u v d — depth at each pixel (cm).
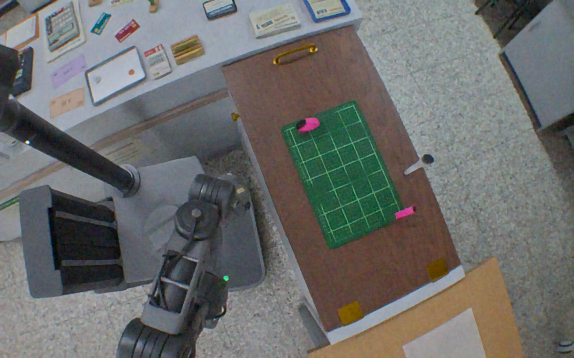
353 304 95.7
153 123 121.7
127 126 118.9
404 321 97.0
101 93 103.0
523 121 205.6
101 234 84.3
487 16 220.8
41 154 106.6
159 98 111.1
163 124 130.3
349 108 106.2
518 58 194.6
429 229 100.3
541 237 191.1
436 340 95.7
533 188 197.0
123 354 43.8
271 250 186.3
